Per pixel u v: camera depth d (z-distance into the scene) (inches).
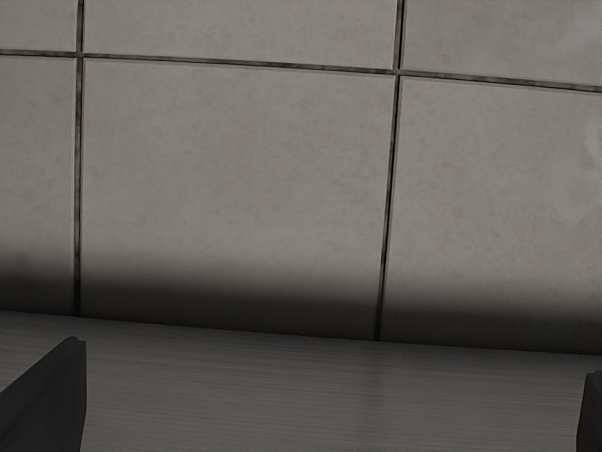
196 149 21.25
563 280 21.39
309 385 19.36
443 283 21.59
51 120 21.30
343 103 20.83
